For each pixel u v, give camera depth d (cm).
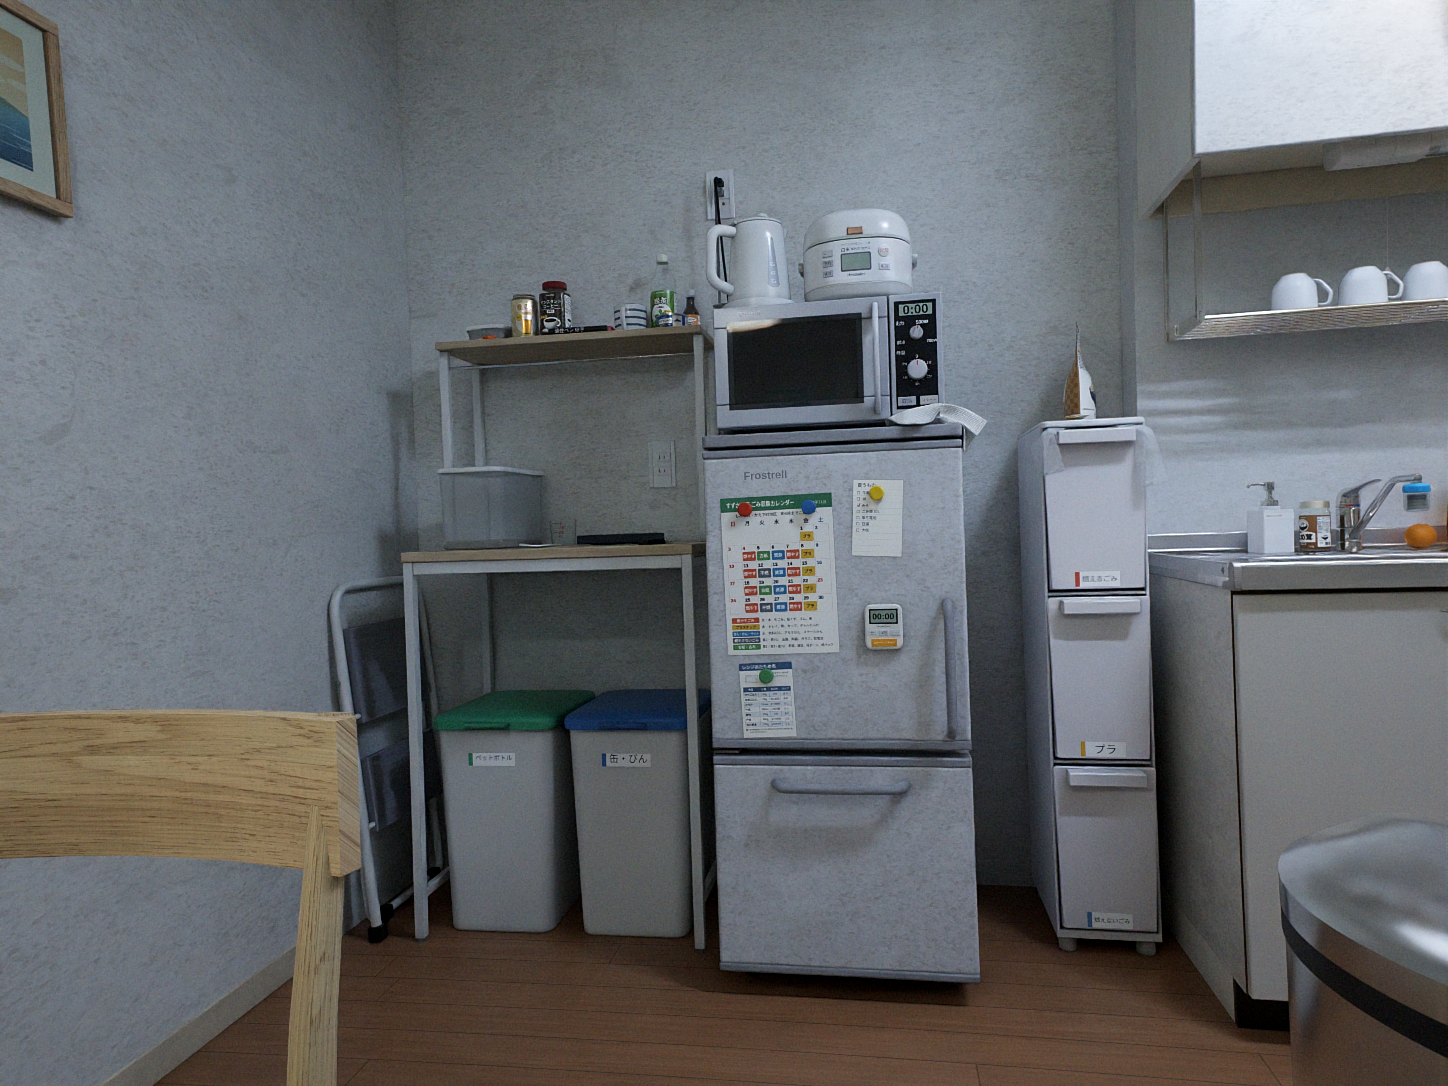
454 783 208.3
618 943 200.4
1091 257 219.3
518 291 242.8
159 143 164.6
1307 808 153.2
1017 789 224.1
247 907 180.0
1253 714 154.3
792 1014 169.3
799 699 172.6
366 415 225.7
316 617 203.5
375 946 204.0
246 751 69.4
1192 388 204.9
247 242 185.8
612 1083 150.6
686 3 234.1
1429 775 150.3
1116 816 186.2
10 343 135.5
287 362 196.6
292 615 195.4
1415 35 163.7
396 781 220.3
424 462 248.0
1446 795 149.9
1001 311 222.8
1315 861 67.0
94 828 72.7
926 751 175.0
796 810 173.0
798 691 172.6
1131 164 206.8
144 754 72.0
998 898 217.5
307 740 67.0
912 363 177.1
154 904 158.0
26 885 135.6
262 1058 162.5
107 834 72.6
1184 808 185.2
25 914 135.4
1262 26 167.6
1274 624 153.5
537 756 204.9
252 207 187.8
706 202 234.2
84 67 150.2
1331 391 200.4
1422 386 197.6
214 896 171.5
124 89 157.7
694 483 235.9
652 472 236.9
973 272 223.7
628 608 239.4
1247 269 202.7
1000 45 221.9
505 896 207.6
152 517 159.6
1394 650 150.7
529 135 241.5
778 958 174.1
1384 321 193.1
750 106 231.9
